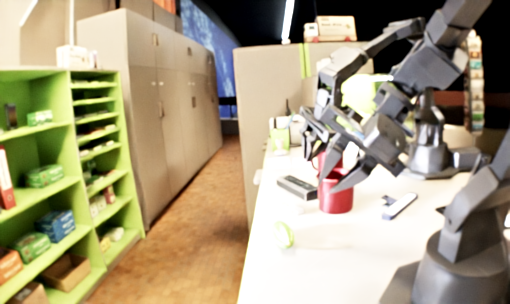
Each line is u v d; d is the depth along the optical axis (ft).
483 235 0.767
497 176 0.664
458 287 0.708
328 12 28.571
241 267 6.605
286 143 4.077
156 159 9.772
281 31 57.491
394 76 1.243
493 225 0.764
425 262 0.883
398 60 28.587
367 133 1.093
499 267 0.656
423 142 2.576
